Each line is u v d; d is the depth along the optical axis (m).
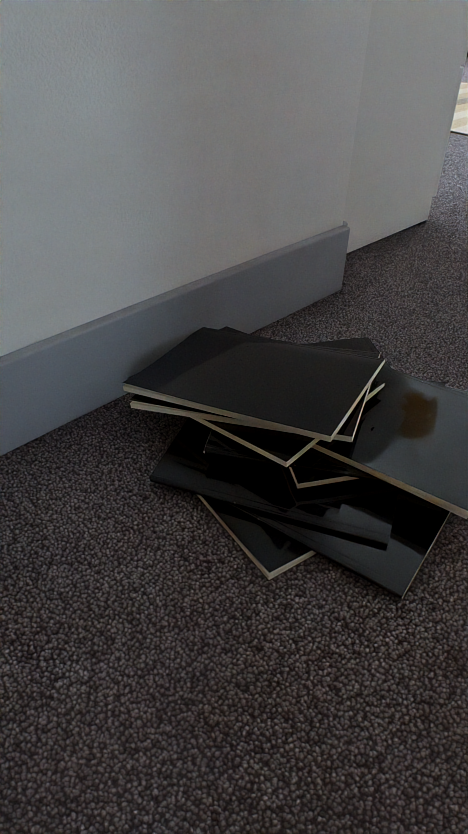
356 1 0.618
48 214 0.483
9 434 0.541
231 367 0.567
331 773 0.335
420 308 0.810
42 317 0.526
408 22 0.782
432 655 0.397
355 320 0.776
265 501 0.487
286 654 0.396
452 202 1.201
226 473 0.512
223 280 0.655
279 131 0.629
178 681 0.379
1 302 0.489
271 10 0.544
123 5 0.442
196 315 0.650
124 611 0.419
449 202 1.200
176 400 0.525
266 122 0.609
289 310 0.777
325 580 0.445
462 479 0.464
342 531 0.463
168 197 0.564
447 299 0.835
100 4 0.429
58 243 0.502
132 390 0.548
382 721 0.360
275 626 0.413
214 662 0.390
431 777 0.334
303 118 0.646
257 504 0.485
